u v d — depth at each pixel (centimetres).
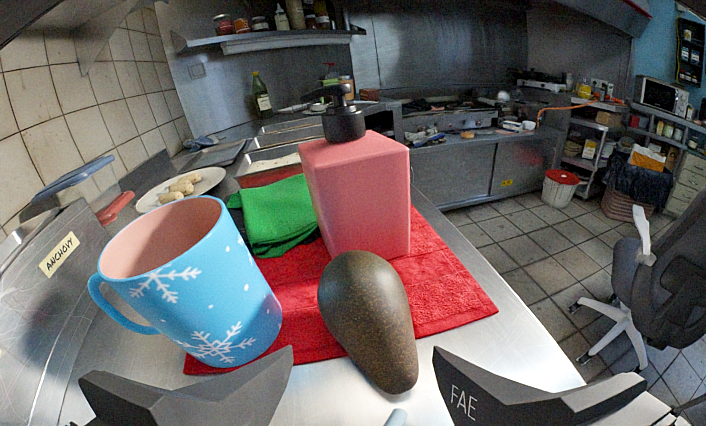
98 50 37.0
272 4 108.9
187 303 12.3
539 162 172.1
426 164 157.7
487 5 148.0
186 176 53.2
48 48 24.7
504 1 134.9
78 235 23.1
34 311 13.4
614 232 131.0
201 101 108.3
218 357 15.7
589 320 87.3
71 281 20.2
